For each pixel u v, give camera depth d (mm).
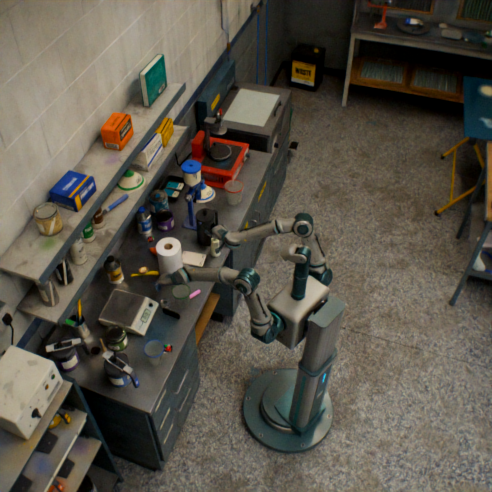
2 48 1797
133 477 2991
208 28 3549
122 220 2549
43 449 2183
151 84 2649
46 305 2233
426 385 3190
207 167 3311
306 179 4606
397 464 2878
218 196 3245
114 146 2461
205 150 3419
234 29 4062
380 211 4259
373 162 4681
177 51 3170
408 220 4161
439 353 3331
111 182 2306
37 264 2026
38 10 1918
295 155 4844
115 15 2424
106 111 2567
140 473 3004
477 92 3910
